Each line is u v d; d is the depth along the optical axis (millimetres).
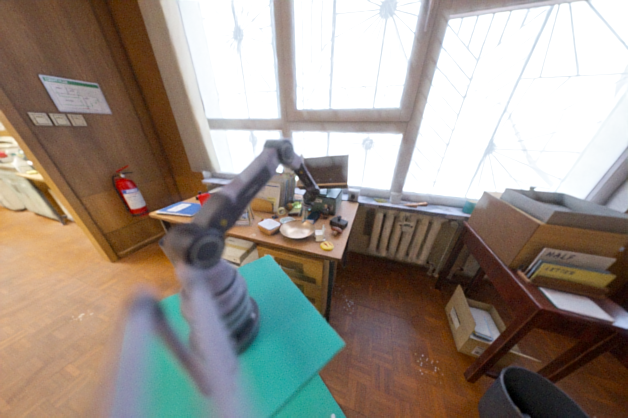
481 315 1206
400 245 1735
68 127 1426
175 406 408
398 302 1447
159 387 437
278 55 1367
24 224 2485
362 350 1131
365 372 1029
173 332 204
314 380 983
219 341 120
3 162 2327
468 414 882
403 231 1669
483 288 1587
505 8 939
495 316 1204
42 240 2150
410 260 1695
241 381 449
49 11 1266
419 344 1166
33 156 1304
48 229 2376
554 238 739
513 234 852
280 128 1621
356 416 871
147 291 173
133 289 1527
